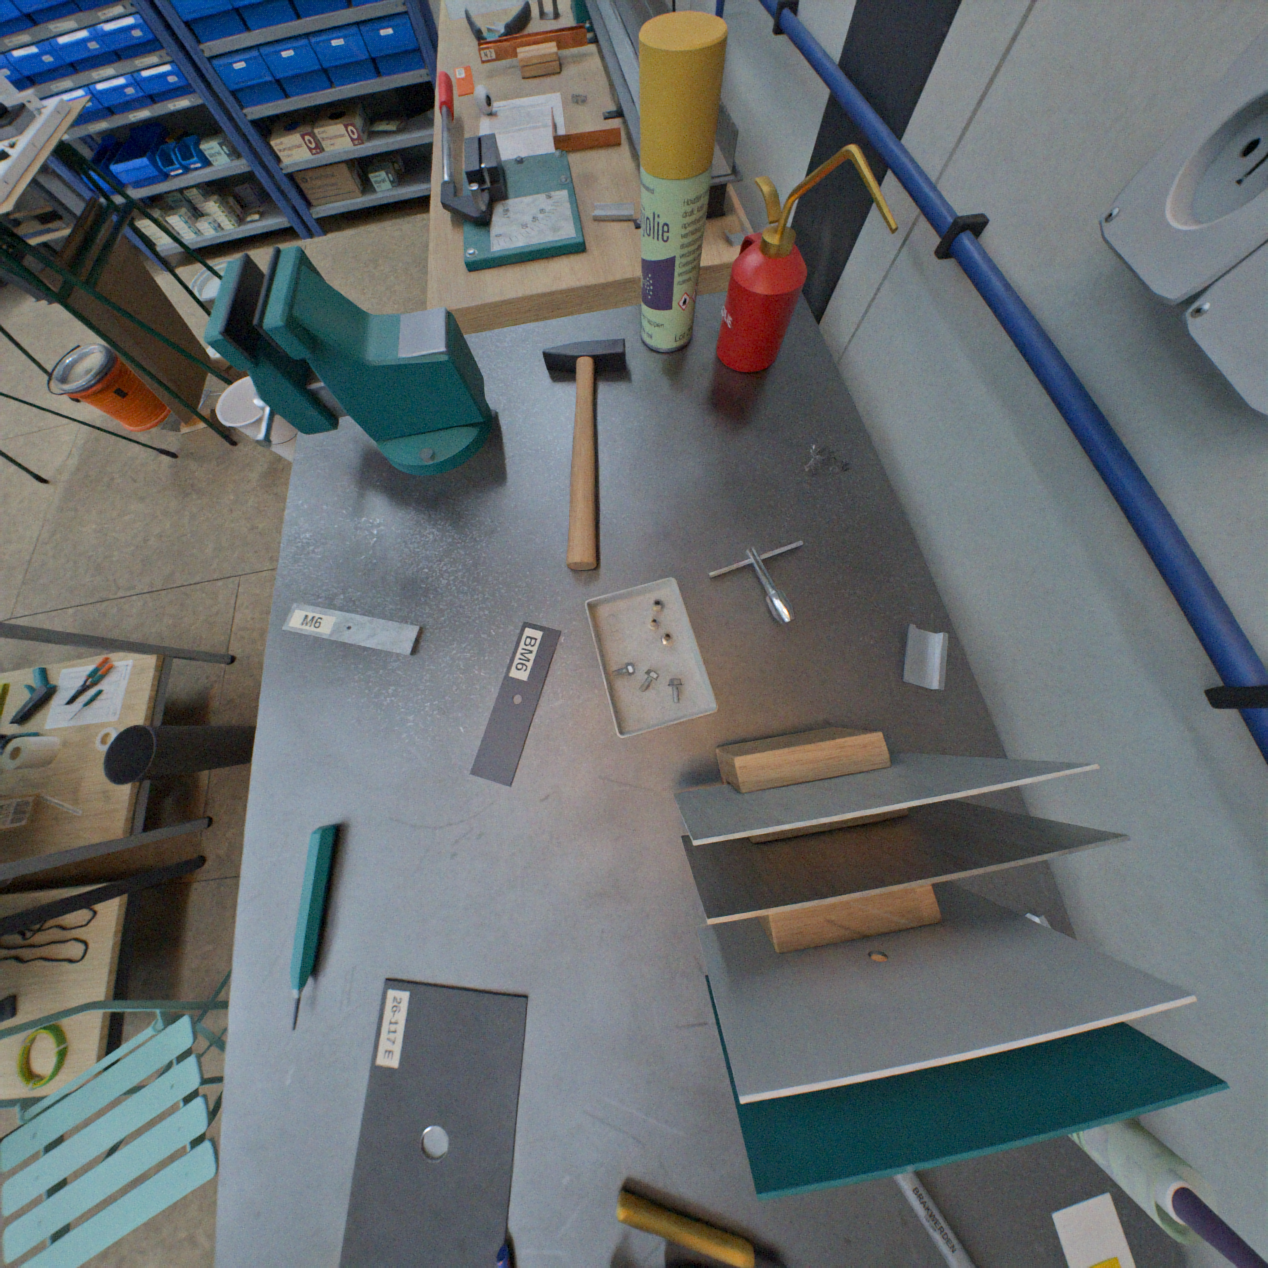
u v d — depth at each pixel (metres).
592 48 0.694
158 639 1.305
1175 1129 0.208
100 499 1.519
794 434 0.355
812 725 0.278
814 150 0.394
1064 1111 0.115
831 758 0.216
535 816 0.270
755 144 0.511
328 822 0.276
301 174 1.761
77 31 1.238
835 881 0.146
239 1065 0.233
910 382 0.337
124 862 1.087
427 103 1.737
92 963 0.837
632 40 0.573
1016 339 0.228
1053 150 0.202
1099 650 0.227
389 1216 0.205
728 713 0.284
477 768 0.280
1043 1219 0.189
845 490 0.334
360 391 0.299
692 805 0.206
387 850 0.268
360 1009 0.240
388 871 0.264
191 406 1.353
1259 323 0.123
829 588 0.308
